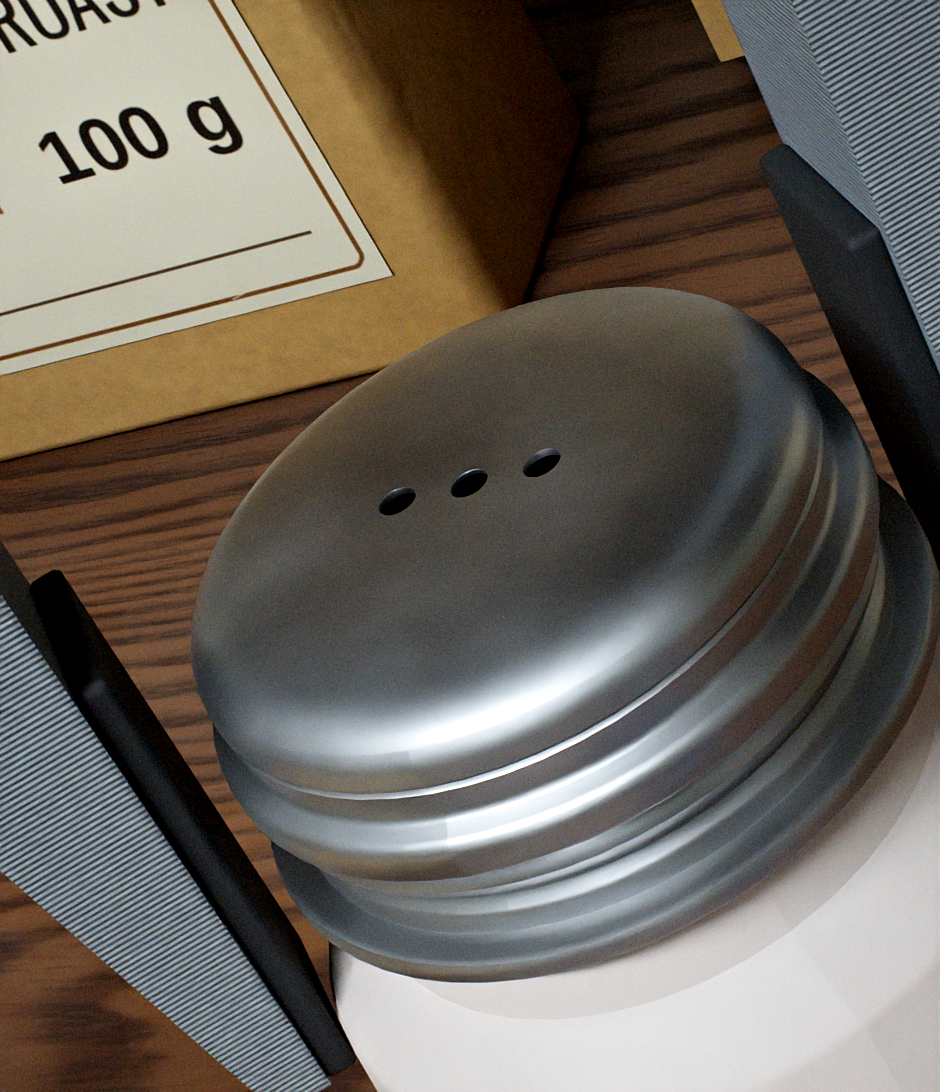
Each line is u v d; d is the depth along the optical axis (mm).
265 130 375
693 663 156
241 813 345
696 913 161
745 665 158
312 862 166
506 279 391
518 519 164
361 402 180
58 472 418
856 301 175
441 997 175
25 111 381
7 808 168
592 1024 169
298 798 164
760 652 158
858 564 162
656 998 167
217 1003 179
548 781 157
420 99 379
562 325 176
